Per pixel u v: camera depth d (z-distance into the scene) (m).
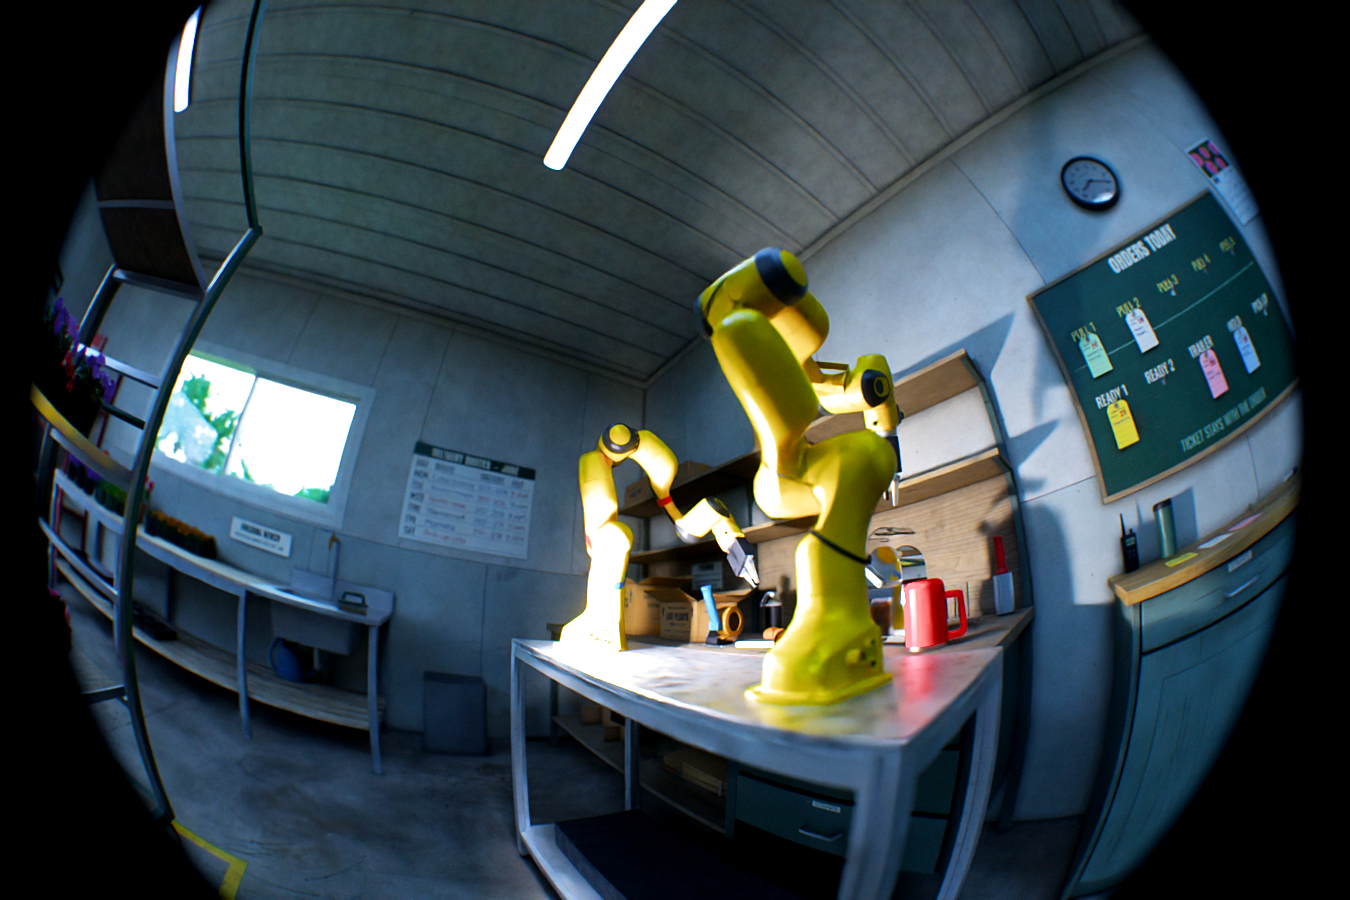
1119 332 0.692
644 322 2.946
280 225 1.587
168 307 1.196
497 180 1.761
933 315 1.450
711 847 0.948
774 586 1.896
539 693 2.291
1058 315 0.922
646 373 3.603
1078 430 0.851
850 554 0.521
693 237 2.210
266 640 1.362
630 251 2.316
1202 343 0.349
